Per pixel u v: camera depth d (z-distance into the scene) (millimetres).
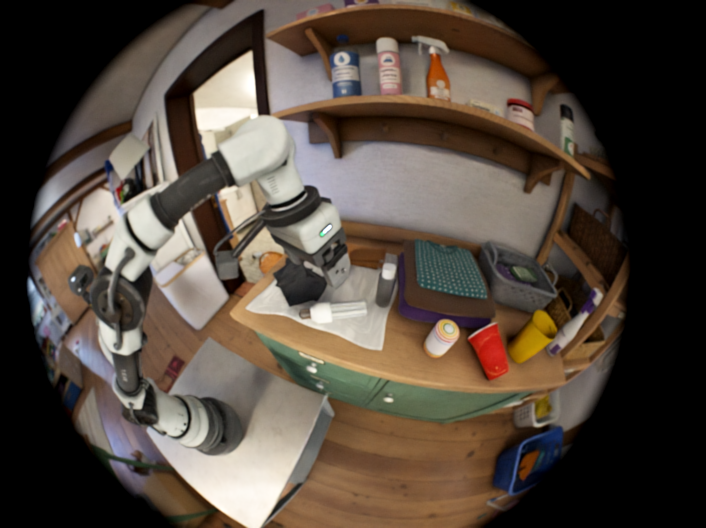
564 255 296
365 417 799
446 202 504
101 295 60
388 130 423
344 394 663
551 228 292
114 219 2148
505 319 316
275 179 147
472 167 390
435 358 291
